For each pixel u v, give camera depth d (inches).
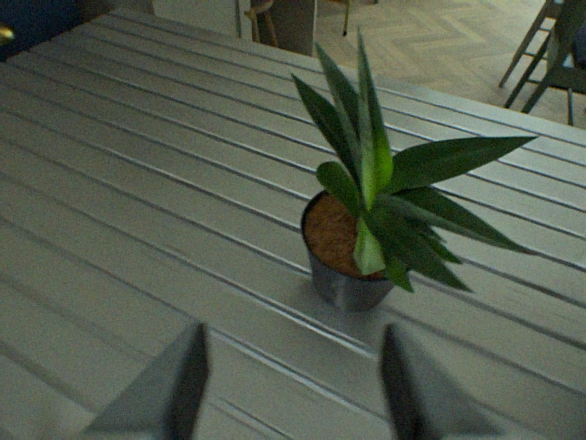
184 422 3.43
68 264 16.84
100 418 2.99
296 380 14.32
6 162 21.08
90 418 12.85
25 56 28.94
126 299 15.80
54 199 19.69
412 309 15.89
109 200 19.43
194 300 15.86
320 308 15.79
